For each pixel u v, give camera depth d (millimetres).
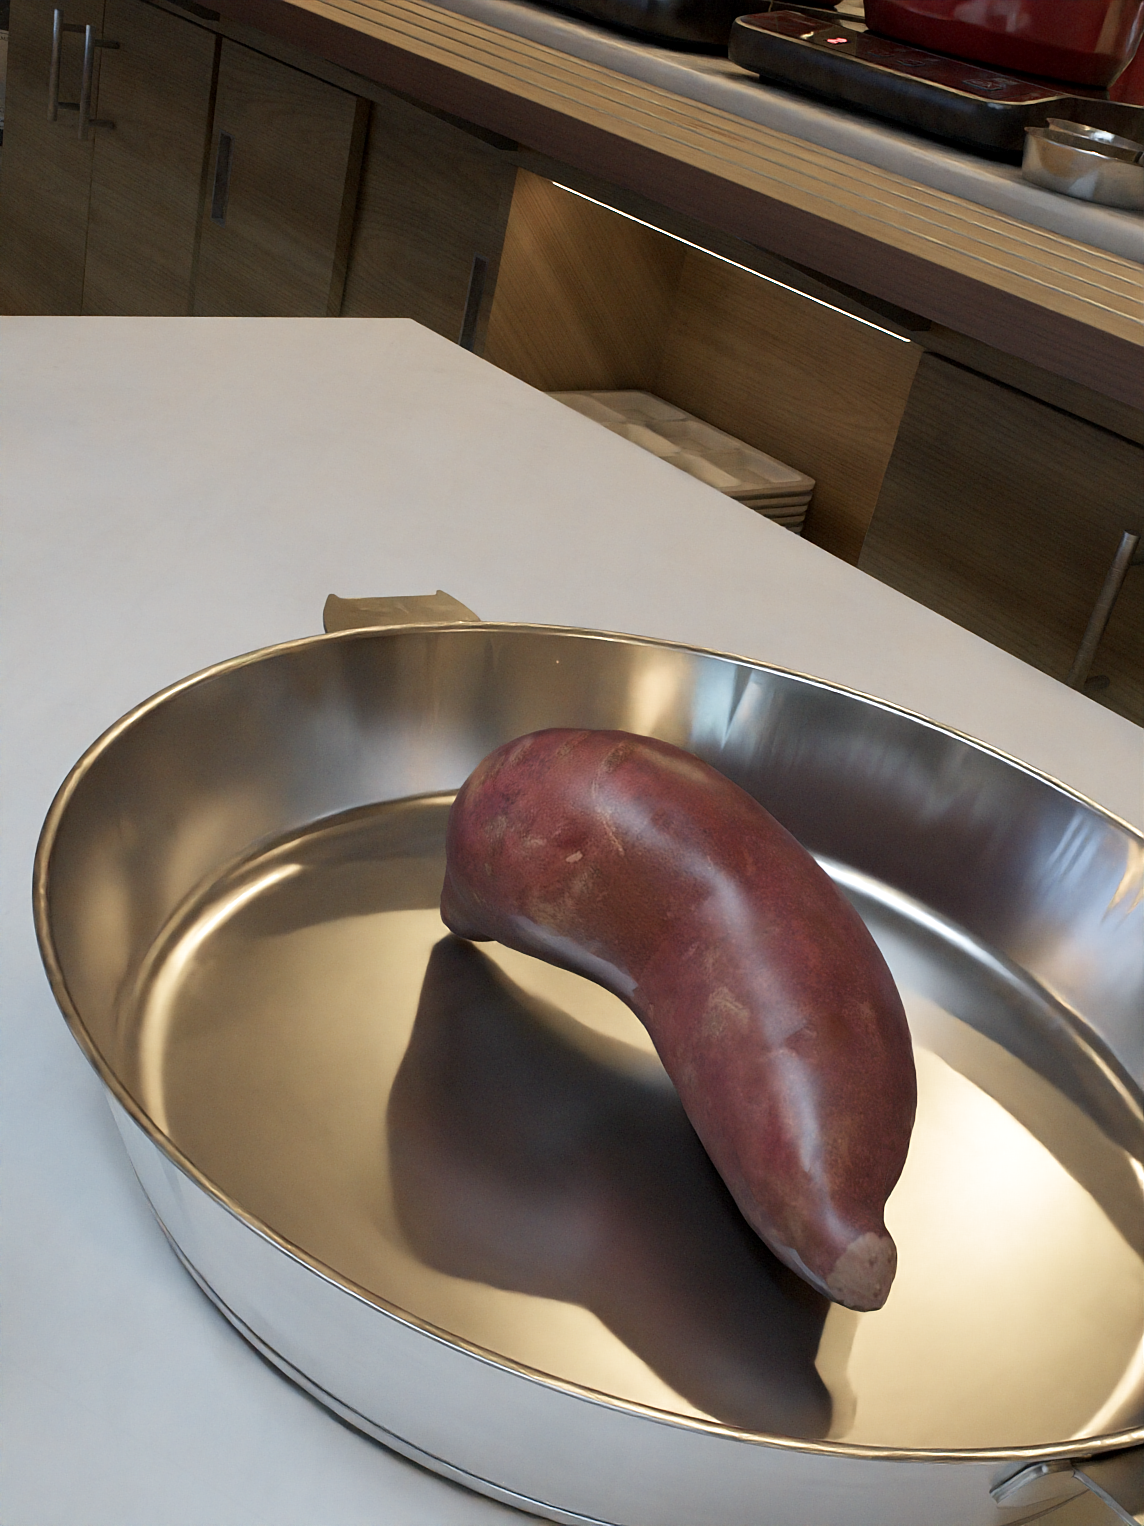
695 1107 411
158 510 749
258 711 502
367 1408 333
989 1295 415
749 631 771
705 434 1765
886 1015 411
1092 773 714
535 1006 478
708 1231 413
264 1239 302
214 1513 327
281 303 1978
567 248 1708
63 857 401
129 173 2202
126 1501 325
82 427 819
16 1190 388
